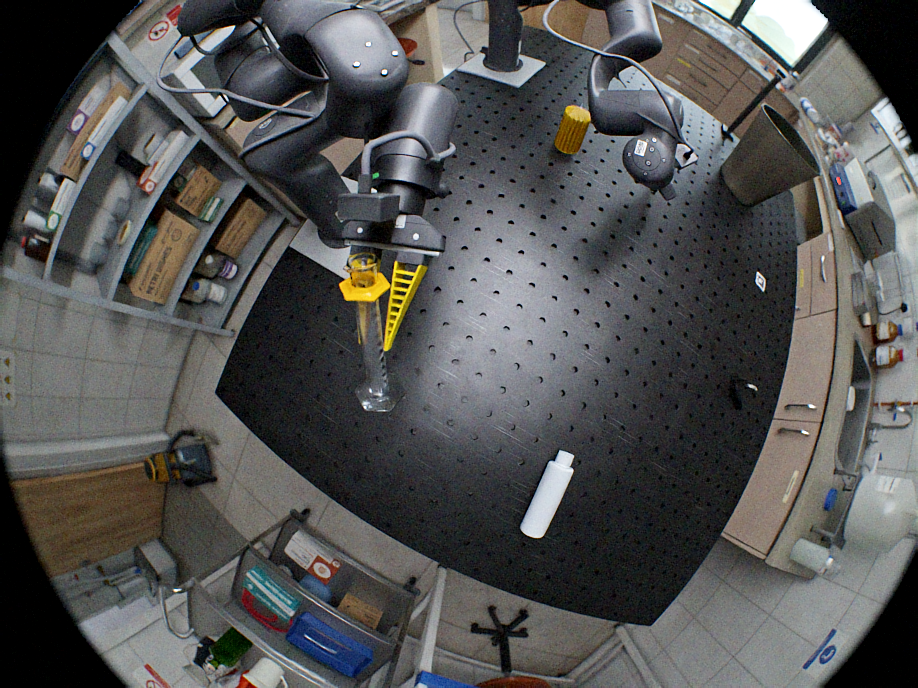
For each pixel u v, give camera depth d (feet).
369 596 3.398
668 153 0.910
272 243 4.610
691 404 1.742
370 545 4.083
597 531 1.663
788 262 1.867
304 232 1.838
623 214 1.880
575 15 4.088
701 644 2.024
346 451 1.725
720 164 1.968
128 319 2.644
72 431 1.448
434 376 1.771
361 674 2.233
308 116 0.840
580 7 3.736
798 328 2.296
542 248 1.849
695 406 1.740
